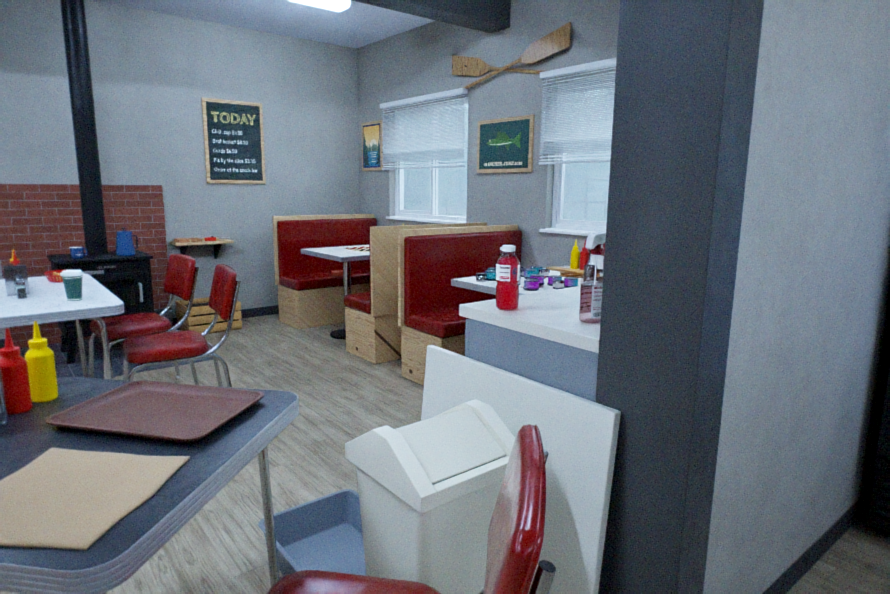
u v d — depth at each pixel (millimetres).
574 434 1497
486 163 4690
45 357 1448
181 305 5097
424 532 1325
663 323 1305
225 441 1245
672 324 1288
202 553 2055
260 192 5649
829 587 1909
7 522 932
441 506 1332
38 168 4520
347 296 4500
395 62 5559
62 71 4524
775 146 1353
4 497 1004
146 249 5060
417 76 5314
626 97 1318
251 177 5550
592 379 1491
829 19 1438
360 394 3647
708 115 1177
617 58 1326
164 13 4897
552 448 1555
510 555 752
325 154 6020
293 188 5856
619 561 1473
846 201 1705
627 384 1398
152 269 5114
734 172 1226
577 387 1533
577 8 3879
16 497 1008
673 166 1247
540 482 875
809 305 1642
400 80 5526
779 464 1679
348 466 2705
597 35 3780
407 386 3802
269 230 5763
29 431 1287
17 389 1375
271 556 1554
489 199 4739
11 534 899
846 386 1971
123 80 4790
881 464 2119
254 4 4633
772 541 1738
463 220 5128
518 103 4381
